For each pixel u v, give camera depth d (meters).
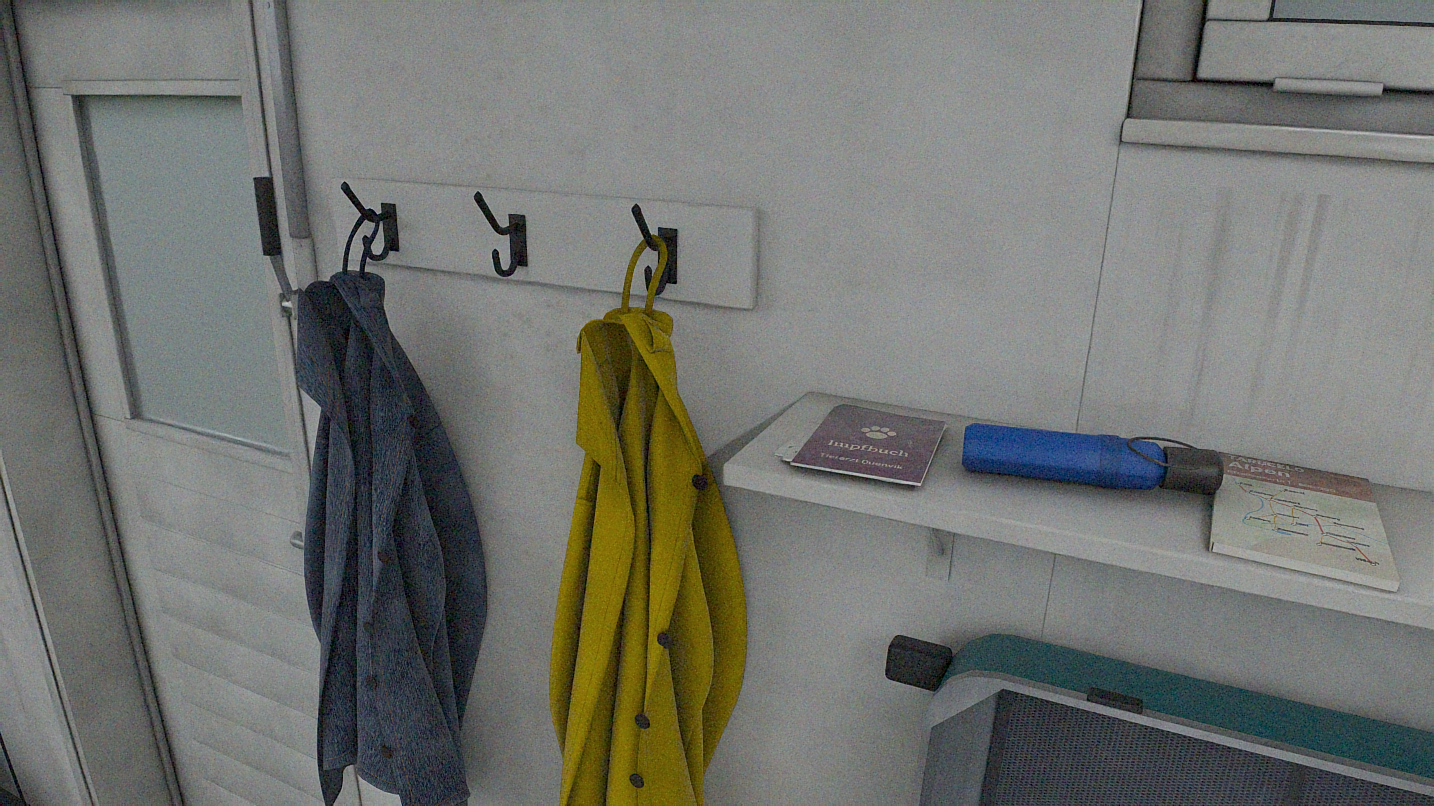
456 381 1.148
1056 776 0.893
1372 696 0.800
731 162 0.909
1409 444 0.731
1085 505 0.699
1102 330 0.808
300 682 1.805
